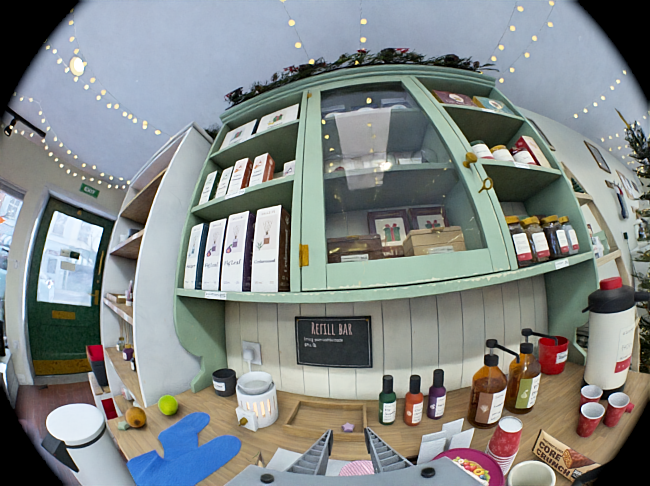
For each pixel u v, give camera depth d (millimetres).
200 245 410
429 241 308
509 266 208
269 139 487
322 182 339
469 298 389
